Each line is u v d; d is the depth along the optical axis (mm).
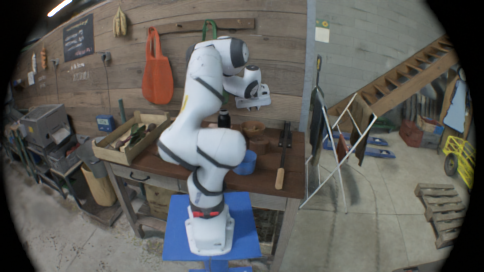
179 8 1205
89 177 1606
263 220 1561
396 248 1375
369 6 2760
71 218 1655
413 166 2443
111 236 1576
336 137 3095
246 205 887
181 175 1036
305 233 1696
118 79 1591
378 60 3245
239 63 678
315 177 2362
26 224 1365
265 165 1102
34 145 1660
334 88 3796
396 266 1211
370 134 3319
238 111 1487
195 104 582
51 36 1510
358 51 3300
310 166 2547
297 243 1611
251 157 1095
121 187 1341
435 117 3053
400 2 2427
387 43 3007
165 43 1356
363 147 1666
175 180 1106
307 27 1100
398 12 2570
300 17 1081
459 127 2271
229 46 651
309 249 1547
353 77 3578
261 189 956
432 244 1255
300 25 1107
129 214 1441
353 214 1831
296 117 1404
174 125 599
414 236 1425
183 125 584
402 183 2147
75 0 3813
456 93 2135
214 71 593
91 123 1936
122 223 1729
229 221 765
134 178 1132
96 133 1983
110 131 1778
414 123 3084
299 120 1409
